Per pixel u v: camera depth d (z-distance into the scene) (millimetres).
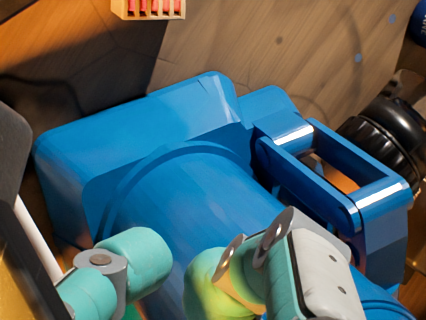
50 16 382
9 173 109
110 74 408
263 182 427
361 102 493
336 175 506
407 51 495
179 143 390
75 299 208
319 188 365
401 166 447
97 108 411
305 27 453
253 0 431
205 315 225
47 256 302
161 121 403
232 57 438
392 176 361
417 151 451
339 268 169
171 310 324
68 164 384
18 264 106
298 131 413
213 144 397
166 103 412
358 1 463
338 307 148
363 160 378
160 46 415
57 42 388
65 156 387
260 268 185
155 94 419
